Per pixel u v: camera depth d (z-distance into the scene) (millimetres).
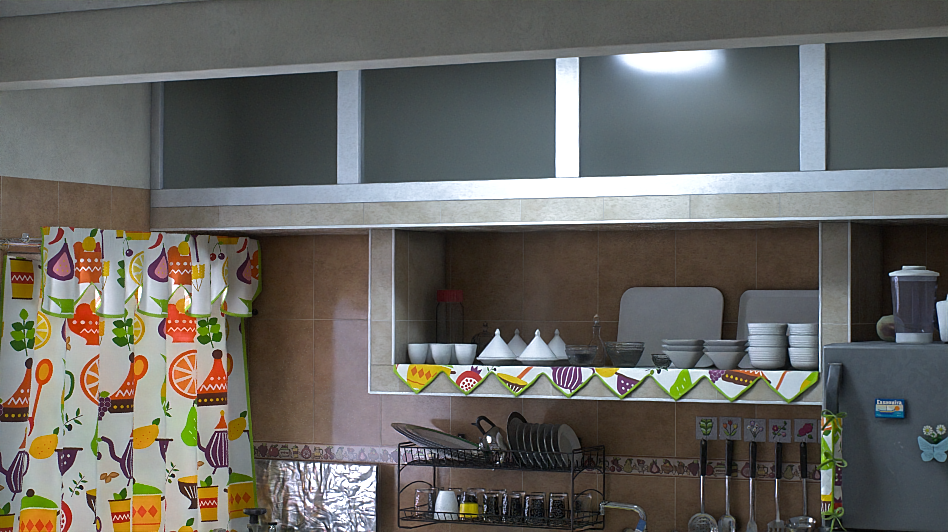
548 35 4453
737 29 4255
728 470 5851
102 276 5736
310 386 6518
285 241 6571
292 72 4900
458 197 5670
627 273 6027
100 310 5732
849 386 5020
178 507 6177
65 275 5530
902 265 5651
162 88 6149
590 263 6082
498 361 5875
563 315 6119
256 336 6615
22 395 5471
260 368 6606
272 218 5947
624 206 5442
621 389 5654
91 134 5889
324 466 6418
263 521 6519
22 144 5608
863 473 4999
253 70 4860
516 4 4490
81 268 5637
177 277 6032
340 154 5846
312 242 6525
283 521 6485
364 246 6437
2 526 5454
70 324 5744
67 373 5742
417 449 6064
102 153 5936
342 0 4693
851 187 5160
